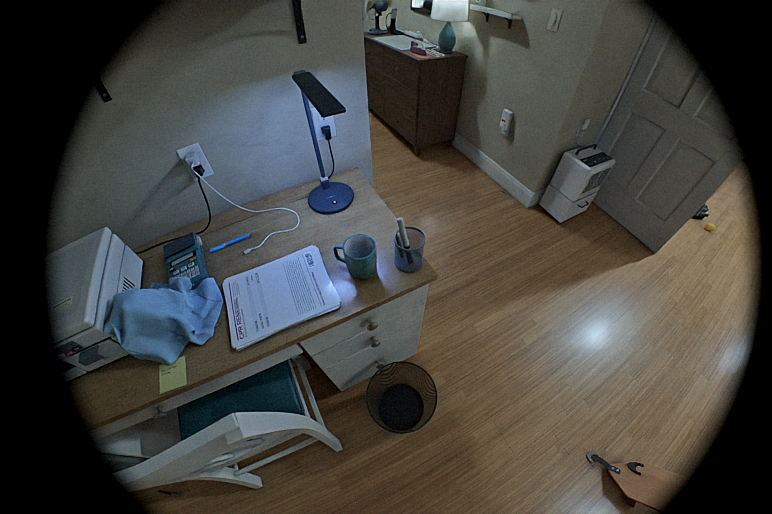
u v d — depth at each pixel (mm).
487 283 1626
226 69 619
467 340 1413
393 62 2053
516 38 1490
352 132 953
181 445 345
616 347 1372
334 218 877
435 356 1362
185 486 947
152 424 917
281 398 805
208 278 713
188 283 680
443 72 1913
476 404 1221
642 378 1259
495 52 1679
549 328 1450
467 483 1021
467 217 1960
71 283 493
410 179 2217
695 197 1400
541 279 1646
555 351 1370
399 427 1158
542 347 1385
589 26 1096
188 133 681
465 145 2384
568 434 1123
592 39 1118
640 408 1167
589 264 1722
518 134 1833
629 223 1889
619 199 1890
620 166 1784
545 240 1842
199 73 591
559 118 1500
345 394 1244
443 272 1671
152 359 574
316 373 1299
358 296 708
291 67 700
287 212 894
